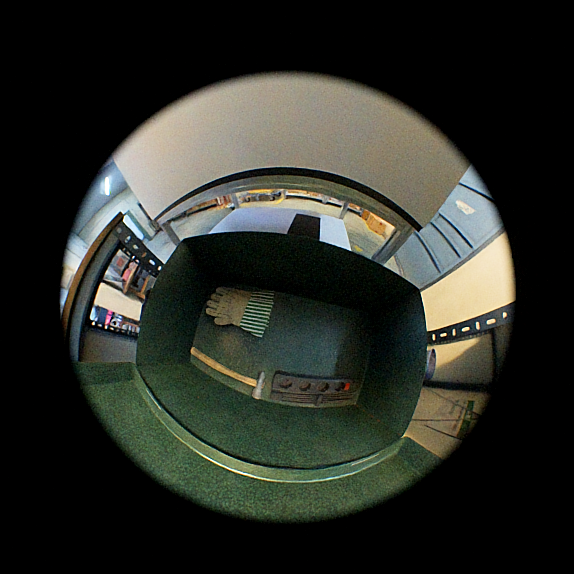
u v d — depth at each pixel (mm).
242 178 166
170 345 187
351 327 352
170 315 197
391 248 260
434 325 359
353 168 92
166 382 93
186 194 163
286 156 103
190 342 288
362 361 300
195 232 1267
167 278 172
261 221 855
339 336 340
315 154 87
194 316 314
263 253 226
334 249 170
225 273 354
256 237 184
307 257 209
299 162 116
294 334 343
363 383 258
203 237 189
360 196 163
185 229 1405
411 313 166
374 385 202
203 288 347
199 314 343
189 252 231
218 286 401
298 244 183
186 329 271
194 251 246
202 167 88
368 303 306
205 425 61
